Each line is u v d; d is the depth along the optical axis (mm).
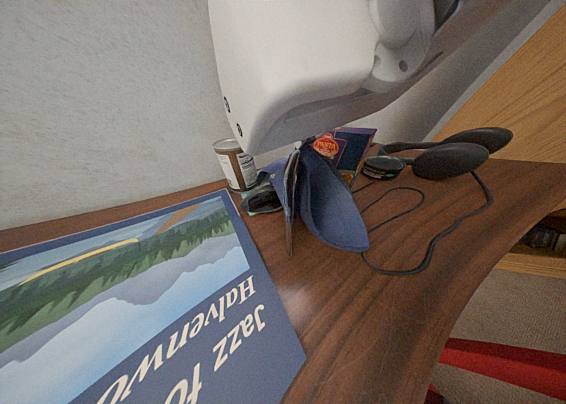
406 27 79
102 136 256
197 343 125
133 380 118
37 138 240
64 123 239
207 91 282
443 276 165
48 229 250
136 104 252
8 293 177
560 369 240
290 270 169
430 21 88
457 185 294
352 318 135
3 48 206
